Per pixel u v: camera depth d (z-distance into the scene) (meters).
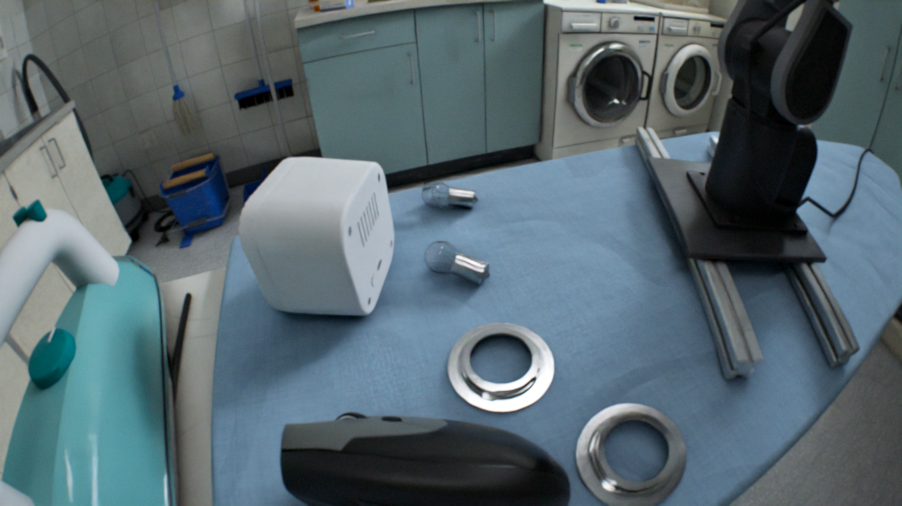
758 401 0.179
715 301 0.222
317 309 0.230
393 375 0.217
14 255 0.110
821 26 0.156
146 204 1.926
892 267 0.242
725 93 2.055
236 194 2.047
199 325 0.262
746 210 0.260
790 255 0.236
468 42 1.622
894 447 0.644
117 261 0.226
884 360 0.922
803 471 0.734
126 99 1.563
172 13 1.442
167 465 0.160
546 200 0.346
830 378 0.177
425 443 0.124
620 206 0.336
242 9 1.593
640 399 0.195
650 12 1.651
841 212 0.317
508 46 1.689
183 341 0.249
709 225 0.268
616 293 0.258
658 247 0.292
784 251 0.240
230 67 1.739
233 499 0.150
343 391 0.208
